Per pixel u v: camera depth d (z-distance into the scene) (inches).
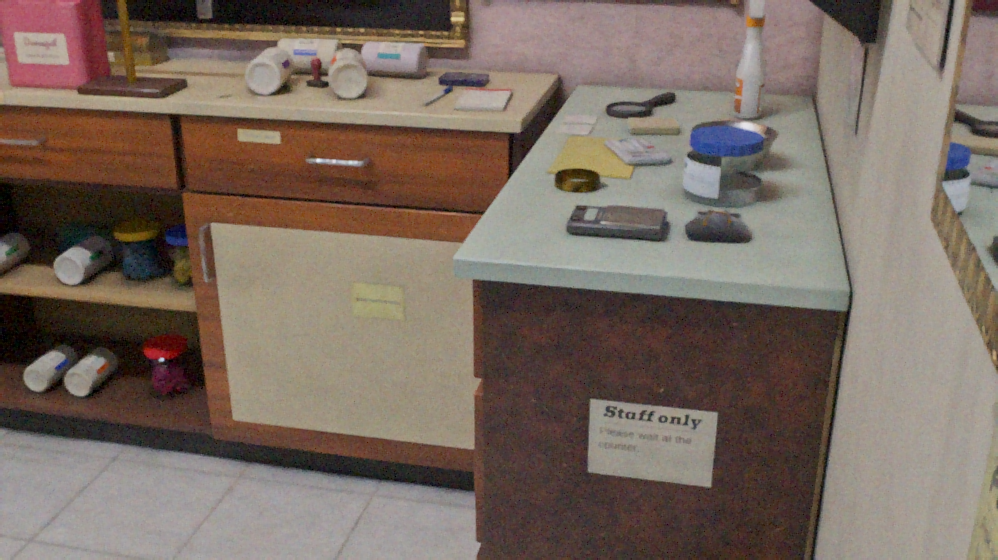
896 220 37.40
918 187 33.56
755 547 54.50
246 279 83.20
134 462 92.18
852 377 45.55
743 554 54.82
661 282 49.37
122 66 89.72
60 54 80.60
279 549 80.98
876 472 36.82
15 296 104.67
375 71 84.89
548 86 82.19
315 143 77.42
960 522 24.19
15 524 83.81
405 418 84.92
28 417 96.21
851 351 46.68
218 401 88.58
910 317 32.97
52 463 92.00
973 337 24.57
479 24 86.46
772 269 49.77
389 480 89.65
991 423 22.30
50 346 105.30
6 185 101.89
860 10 45.78
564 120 75.17
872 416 38.91
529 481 56.04
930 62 33.30
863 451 40.36
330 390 85.50
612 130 72.98
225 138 78.91
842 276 48.97
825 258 51.04
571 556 57.32
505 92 78.79
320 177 78.40
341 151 77.20
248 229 81.40
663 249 52.17
